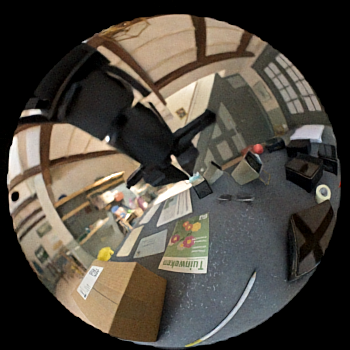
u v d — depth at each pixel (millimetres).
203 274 132
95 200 1867
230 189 350
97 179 2144
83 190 1715
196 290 103
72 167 1668
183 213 396
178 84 1661
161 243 296
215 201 348
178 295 104
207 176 482
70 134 1034
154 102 2008
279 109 1153
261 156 383
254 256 102
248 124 2181
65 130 853
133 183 151
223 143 2629
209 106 2292
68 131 936
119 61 469
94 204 1851
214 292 84
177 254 218
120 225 2333
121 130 59
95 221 1752
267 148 374
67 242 852
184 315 53
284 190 153
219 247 174
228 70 1336
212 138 2658
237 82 1656
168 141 90
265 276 54
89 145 1827
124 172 3532
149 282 116
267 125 1944
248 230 161
